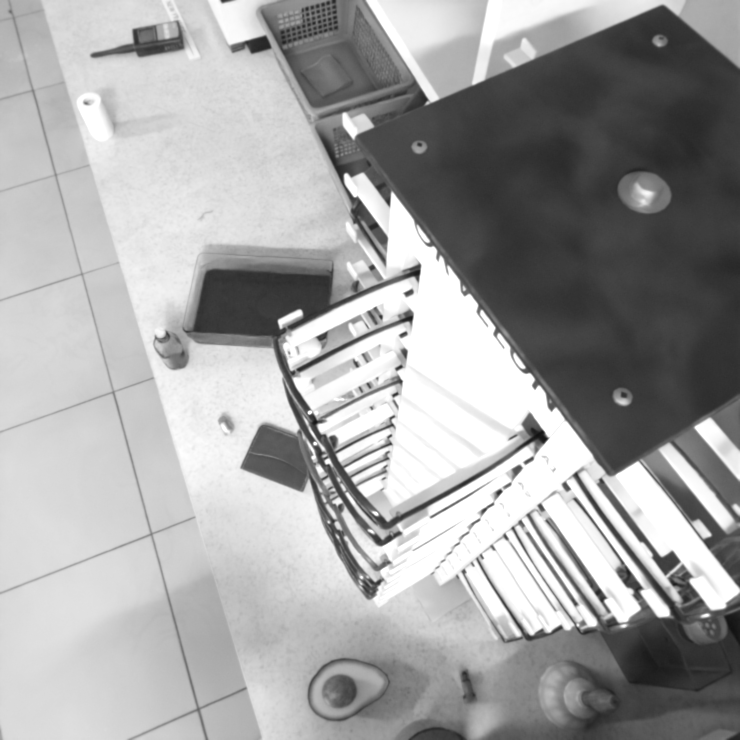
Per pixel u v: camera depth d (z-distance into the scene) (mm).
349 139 1158
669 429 264
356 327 691
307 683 822
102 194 1166
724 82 350
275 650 839
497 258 301
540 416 329
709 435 454
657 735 796
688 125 337
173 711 1547
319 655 836
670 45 363
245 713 1545
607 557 700
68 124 2372
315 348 872
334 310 394
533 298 291
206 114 1251
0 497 1773
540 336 283
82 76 1297
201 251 1112
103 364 1948
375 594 759
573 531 426
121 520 1745
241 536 902
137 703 1555
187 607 1649
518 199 316
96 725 1535
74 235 2155
